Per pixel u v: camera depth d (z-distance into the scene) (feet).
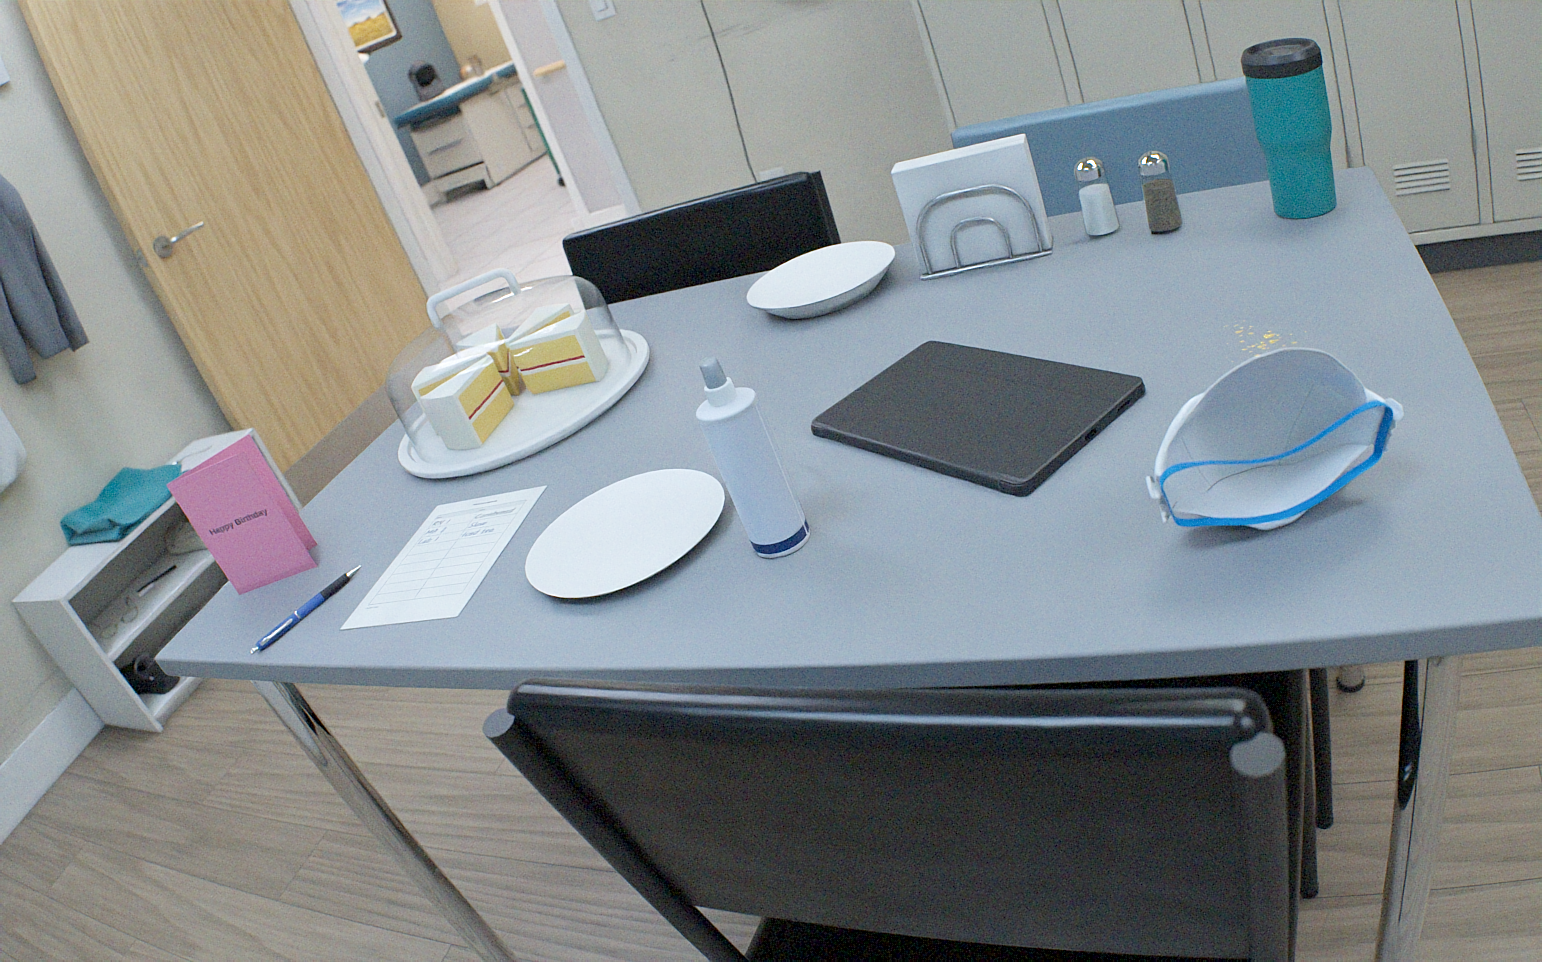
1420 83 6.472
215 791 6.748
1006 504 2.423
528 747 1.916
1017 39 7.332
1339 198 3.255
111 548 7.630
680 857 2.104
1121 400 2.569
